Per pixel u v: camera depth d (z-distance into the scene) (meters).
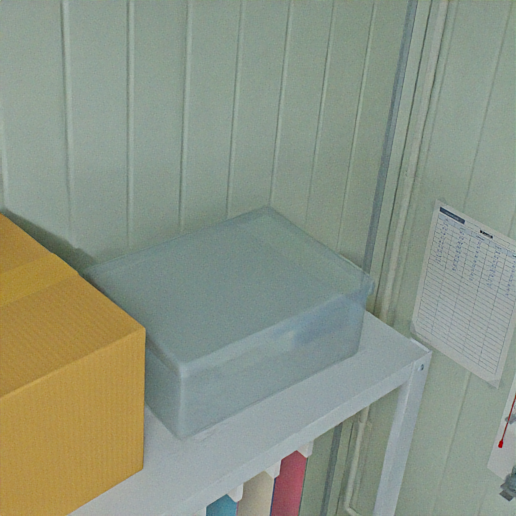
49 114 1.156
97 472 0.966
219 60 1.311
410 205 1.700
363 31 1.498
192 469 1.031
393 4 1.518
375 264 1.822
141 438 0.994
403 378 1.220
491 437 1.735
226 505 1.296
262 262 1.381
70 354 0.873
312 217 1.642
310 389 1.155
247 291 1.317
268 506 1.348
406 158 1.671
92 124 1.210
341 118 1.566
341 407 1.139
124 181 1.295
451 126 1.570
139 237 1.368
